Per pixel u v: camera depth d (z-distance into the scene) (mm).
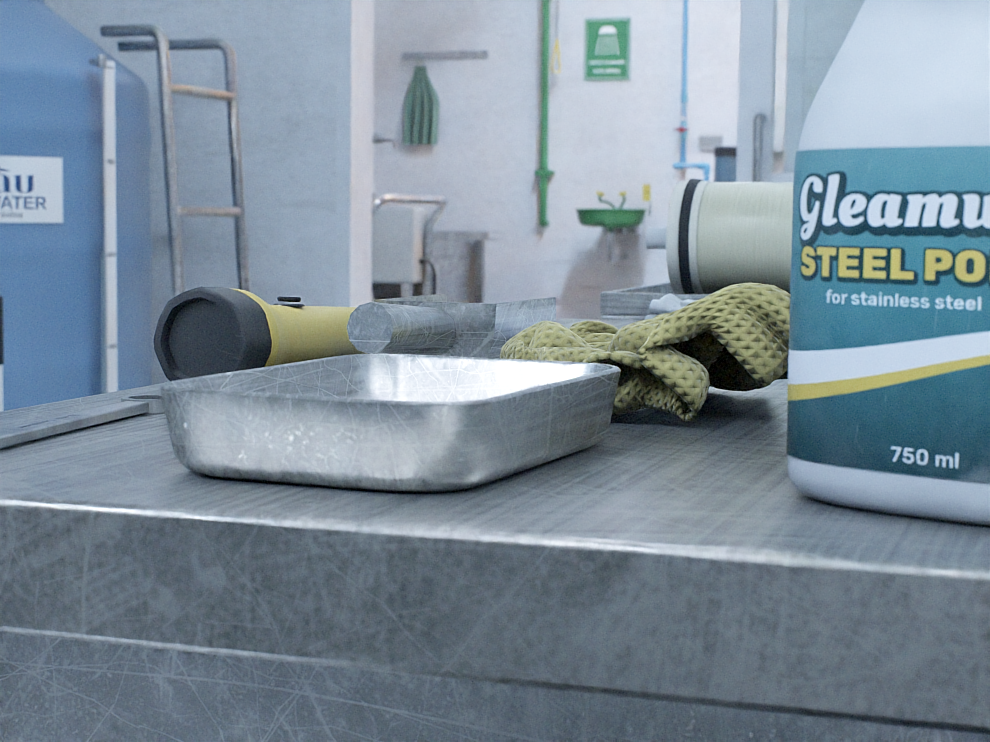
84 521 476
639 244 7233
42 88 3412
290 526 456
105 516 474
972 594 400
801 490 492
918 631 405
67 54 3512
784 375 703
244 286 3909
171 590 469
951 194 447
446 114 7466
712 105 7086
